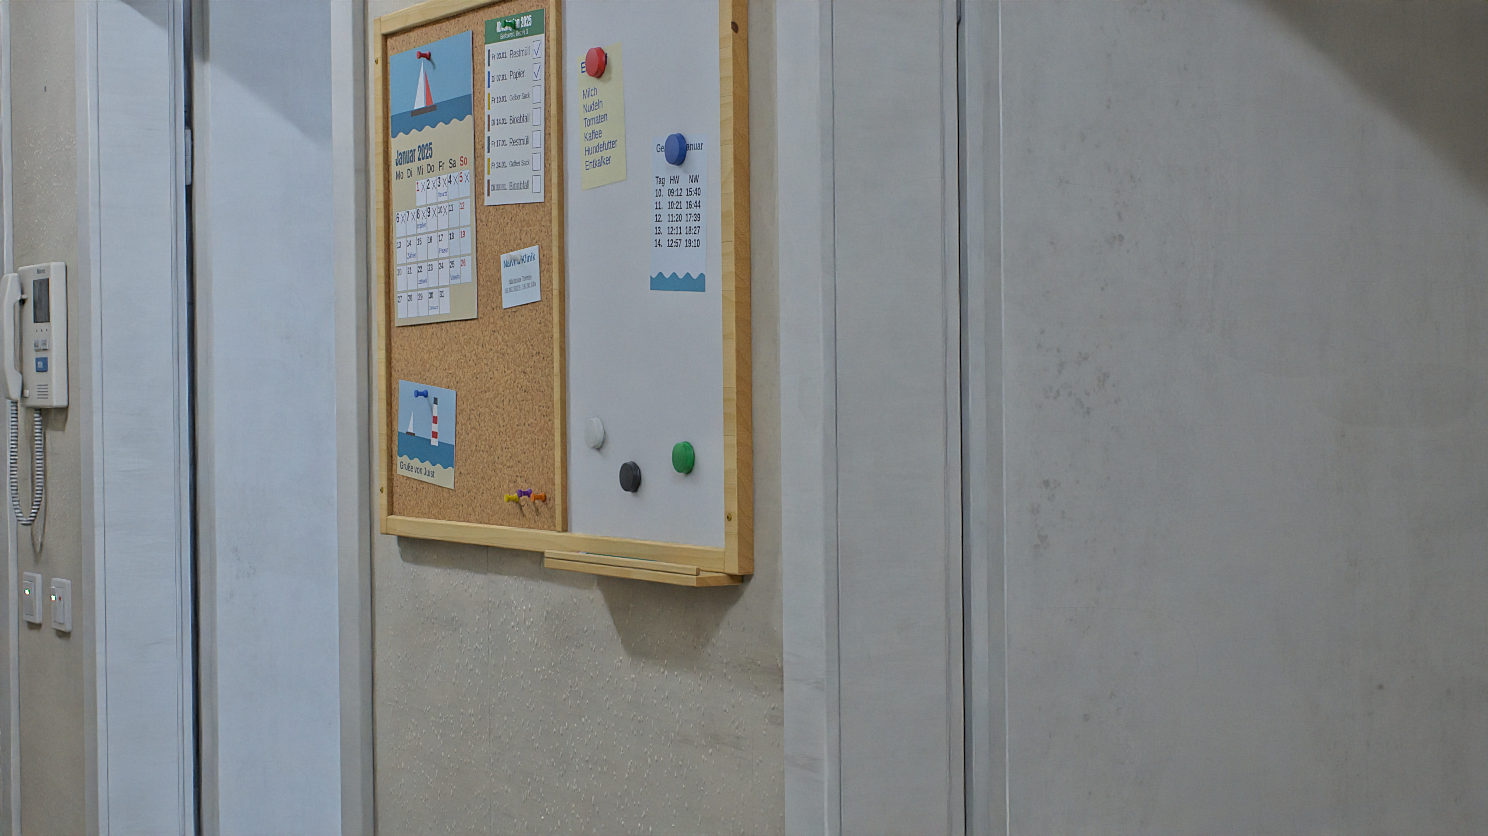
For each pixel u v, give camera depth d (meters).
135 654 3.832
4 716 4.233
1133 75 2.275
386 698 2.917
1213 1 2.324
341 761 2.993
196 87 3.907
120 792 3.821
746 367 2.218
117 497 3.817
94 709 3.810
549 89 2.519
